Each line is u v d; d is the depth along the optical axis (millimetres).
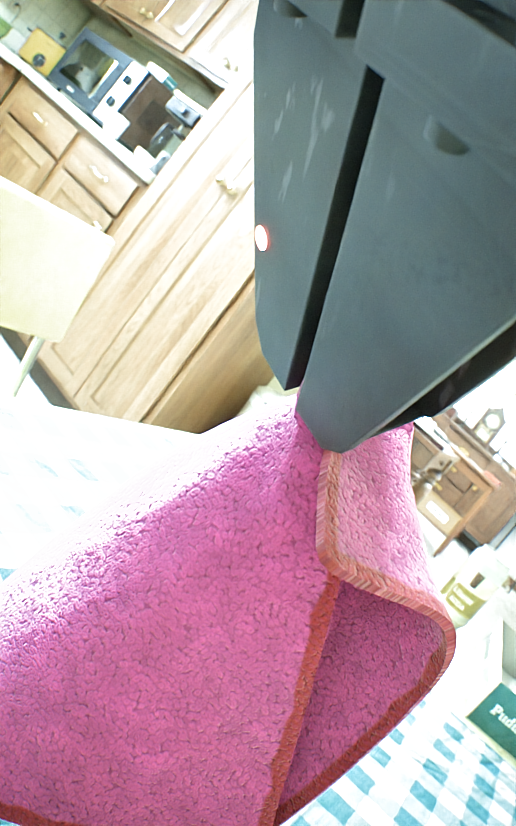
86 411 2429
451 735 612
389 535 129
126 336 2427
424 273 94
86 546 141
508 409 7041
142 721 125
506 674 928
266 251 134
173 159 2510
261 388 2569
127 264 2490
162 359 2363
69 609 133
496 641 858
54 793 118
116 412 2385
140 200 2552
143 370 2375
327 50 101
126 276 2480
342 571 115
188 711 127
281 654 129
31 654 130
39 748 121
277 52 114
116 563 136
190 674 128
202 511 136
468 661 871
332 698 141
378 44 80
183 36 3015
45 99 2880
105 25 3675
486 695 677
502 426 6858
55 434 593
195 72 3091
